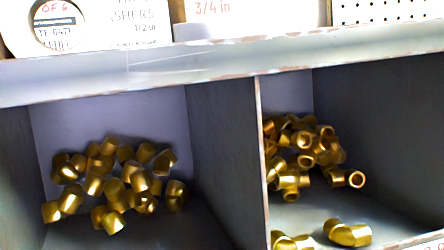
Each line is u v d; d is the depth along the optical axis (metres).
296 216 0.501
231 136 0.389
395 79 0.457
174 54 0.282
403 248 0.376
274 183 0.549
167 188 0.550
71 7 0.425
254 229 0.363
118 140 0.528
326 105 0.610
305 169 0.554
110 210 0.458
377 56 0.329
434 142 0.415
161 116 0.582
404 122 0.453
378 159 0.508
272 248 0.410
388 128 0.481
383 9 0.638
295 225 0.478
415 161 0.446
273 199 0.558
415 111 0.434
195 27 0.309
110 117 0.562
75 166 0.490
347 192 0.557
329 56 0.317
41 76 0.261
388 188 0.498
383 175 0.504
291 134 0.530
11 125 0.428
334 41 0.316
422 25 0.336
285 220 0.493
